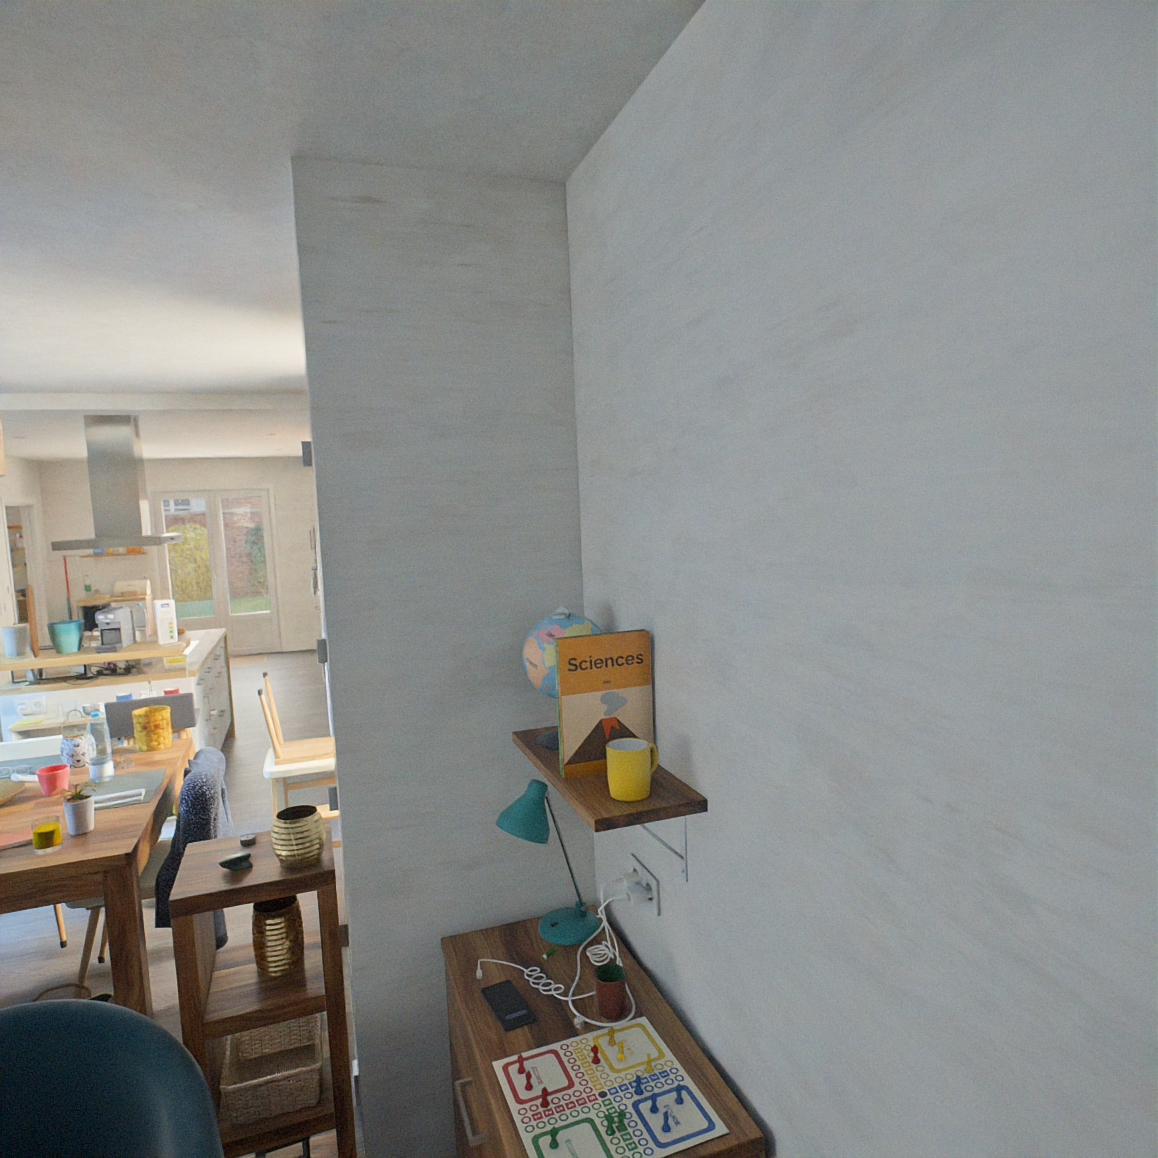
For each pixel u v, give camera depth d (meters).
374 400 1.786
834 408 1.000
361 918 1.867
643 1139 1.262
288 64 1.348
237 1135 1.824
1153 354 0.623
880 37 0.878
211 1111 1.568
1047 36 0.689
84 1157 1.669
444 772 1.905
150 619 9.492
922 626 0.882
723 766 1.350
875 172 0.901
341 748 1.821
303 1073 1.874
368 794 1.850
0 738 6.672
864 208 0.922
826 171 0.982
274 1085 1.860
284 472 10.200
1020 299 0.733
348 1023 2.741
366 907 1.869
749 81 1.127
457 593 1.882
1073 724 0.713
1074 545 0.699
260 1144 1.831
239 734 6.473
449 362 1.834
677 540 1.456
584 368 1.862
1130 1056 0.684
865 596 0.970
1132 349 0.638
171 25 1.228
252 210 1.981
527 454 1.912
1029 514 0.741
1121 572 0.660
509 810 1.801
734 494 1.250
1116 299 0.648
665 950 1.651
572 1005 1.613
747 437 1.201
